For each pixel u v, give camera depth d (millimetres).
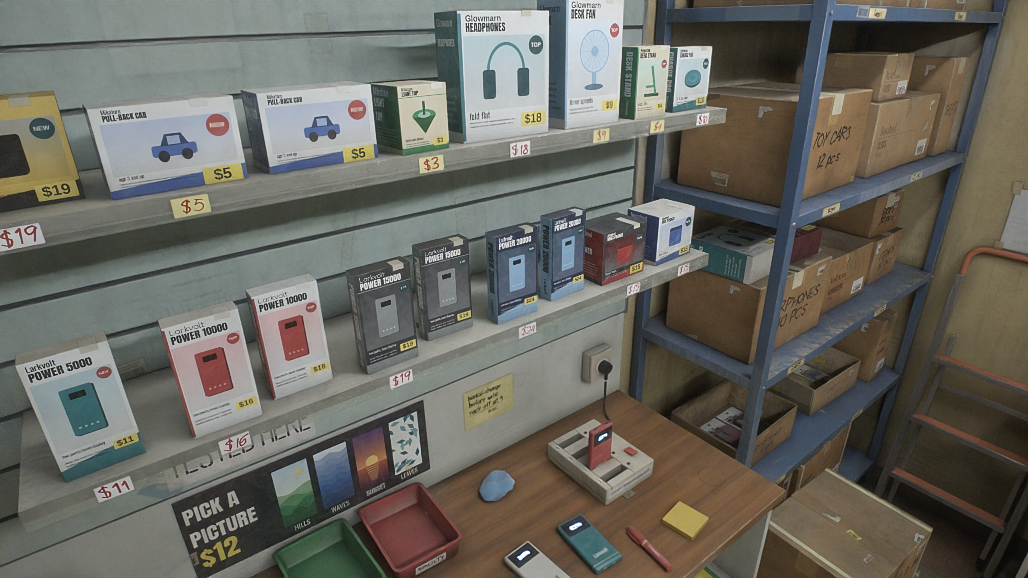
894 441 2147
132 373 912
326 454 1190
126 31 771
